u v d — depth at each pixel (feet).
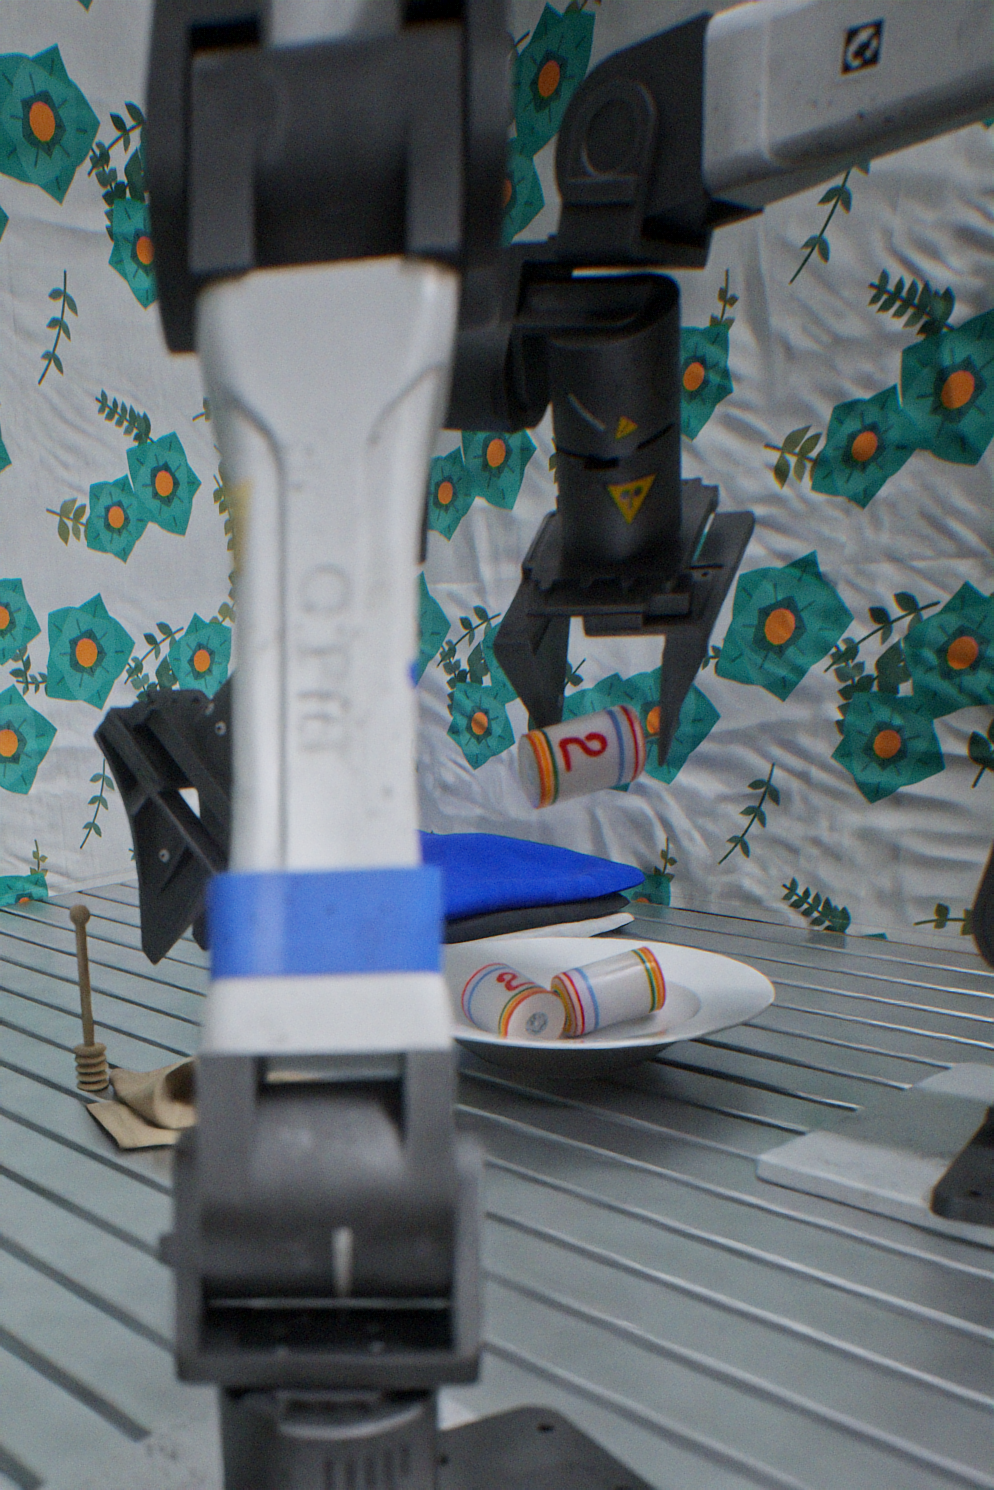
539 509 3.846
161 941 2.507
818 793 3.471
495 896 3.445
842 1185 2.138
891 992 3.074
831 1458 1.575
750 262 3.248
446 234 1.162
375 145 1.172
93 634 4.298
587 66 3.414
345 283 1.182
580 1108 2.595
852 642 3.307
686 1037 2.480
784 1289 1.924
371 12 1.366
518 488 3.878
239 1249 1.210
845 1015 2.956
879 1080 2.616
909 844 3.339
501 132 1.159
